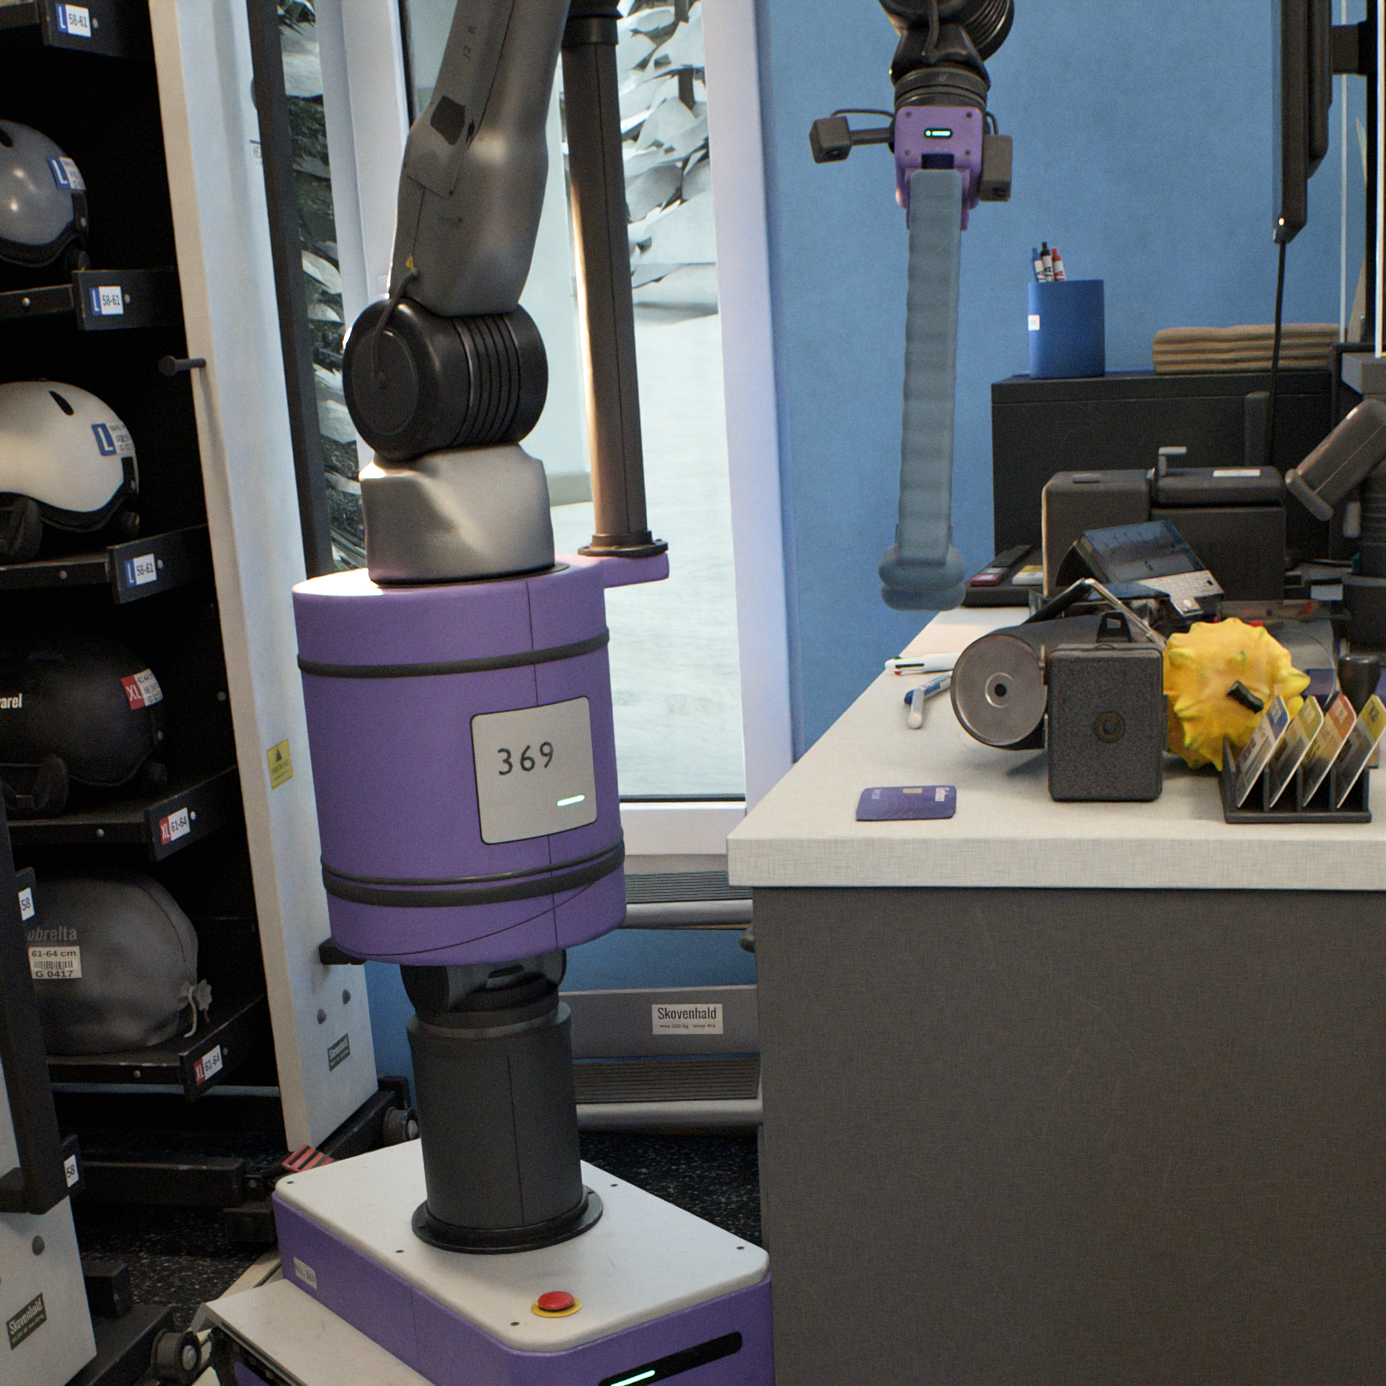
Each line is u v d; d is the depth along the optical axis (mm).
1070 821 1150
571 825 1992
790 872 1166
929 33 1390
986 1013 1172
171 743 2865
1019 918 1147
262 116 2490
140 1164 2800
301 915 2843
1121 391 2195
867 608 2786
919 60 1405
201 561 2687
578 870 2012
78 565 2494
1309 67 1686
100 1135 3310
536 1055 2121
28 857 2988
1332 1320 1187
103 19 2363
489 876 1971
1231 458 2193
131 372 2681
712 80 2710
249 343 2608
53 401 2508
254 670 2672
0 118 2593
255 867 2768
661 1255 2133
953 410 1464
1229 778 1124
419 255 1818
